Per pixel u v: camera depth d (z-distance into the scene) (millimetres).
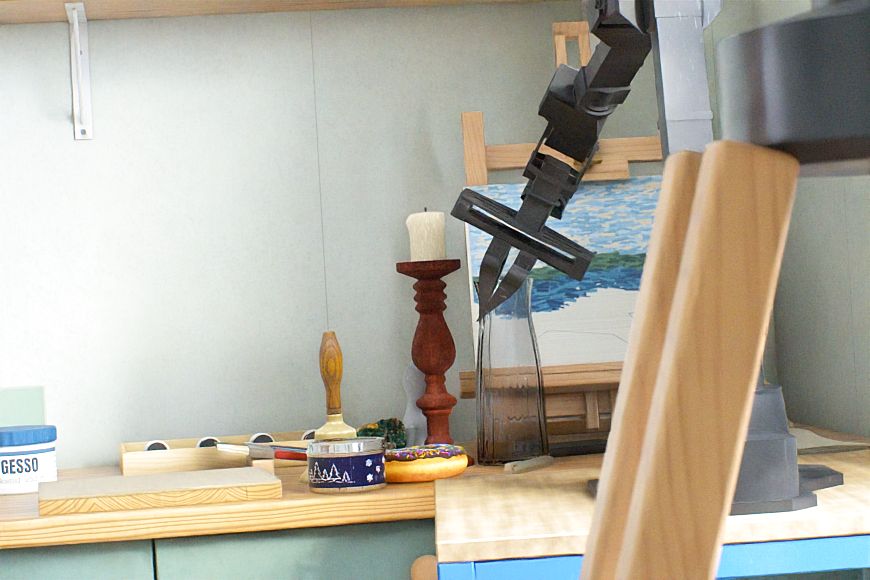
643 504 495
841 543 1480
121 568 2026
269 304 2607
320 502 2016
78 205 2570
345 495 2029
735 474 498
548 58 2675
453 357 2275
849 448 2160
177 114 2594
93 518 1979
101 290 2572
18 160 2559
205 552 2035
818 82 493
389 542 2066
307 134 2621
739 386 498
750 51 513
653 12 1727
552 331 2421
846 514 1480
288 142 2616
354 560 2060
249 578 2042
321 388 2615
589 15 1813
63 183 2568
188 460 2366
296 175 2617
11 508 2074
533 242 2105
